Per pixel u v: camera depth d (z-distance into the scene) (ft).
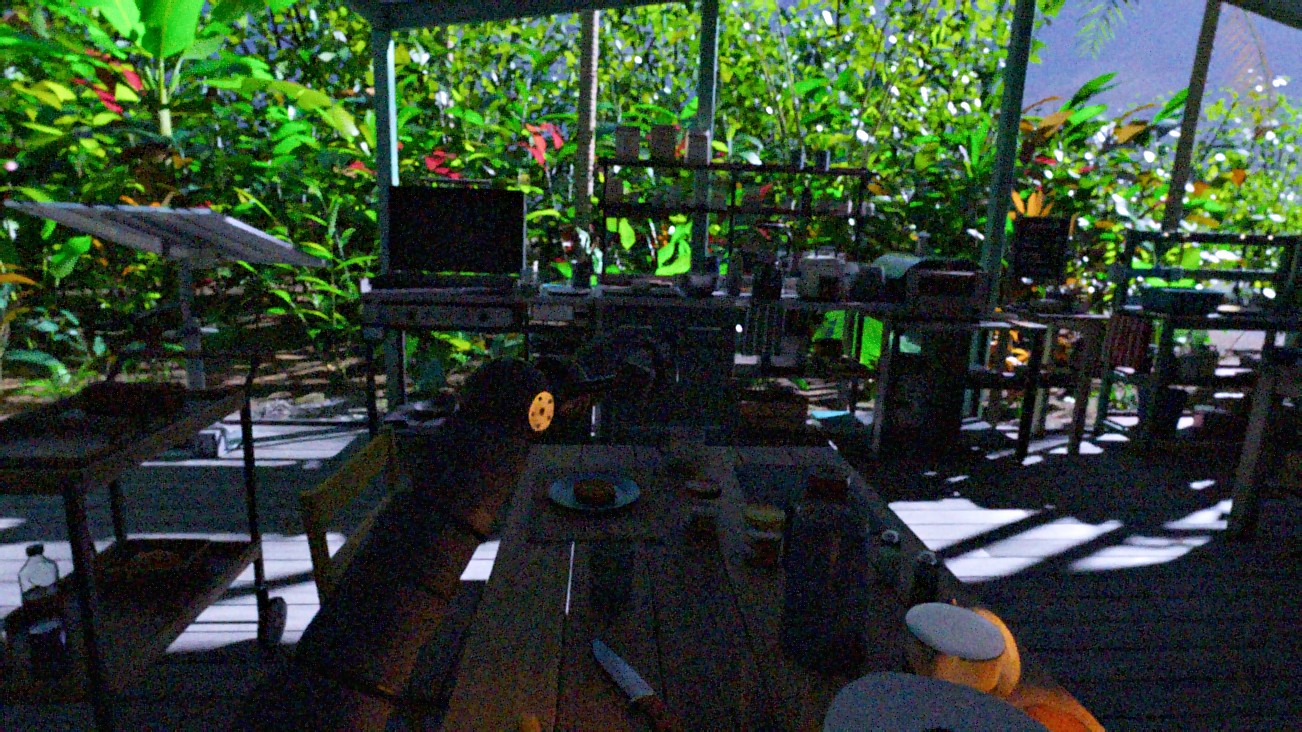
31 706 5.744
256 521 6.380
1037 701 2.817
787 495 4.767
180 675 6.186
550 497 4.462
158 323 22.933
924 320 12.074
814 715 2.691
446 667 4.267
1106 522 10.130
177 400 5.658
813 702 2.763
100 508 9.377
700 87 12.550
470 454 1.529
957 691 1.535
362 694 1.300
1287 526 10.213
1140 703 6.298
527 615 3.277
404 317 10.968
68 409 5.682
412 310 10.956
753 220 22.879
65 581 5.683
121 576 5.596
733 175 12.662
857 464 12.149
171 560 5.847
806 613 2.949
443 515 1.463
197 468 10.872
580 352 2.065
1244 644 7.257
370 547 1.415
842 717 1.438
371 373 11.154
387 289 11.375
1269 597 8.208
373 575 1.376
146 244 12.198
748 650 3.077
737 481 5.017
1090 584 8.360
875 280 11.784
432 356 17.559
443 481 1.493
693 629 3.217
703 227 13.054
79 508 4.192
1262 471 9.551
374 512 4.656
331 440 12.384
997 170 13.364
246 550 6.225
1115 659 6.926
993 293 13.748
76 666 4.789
